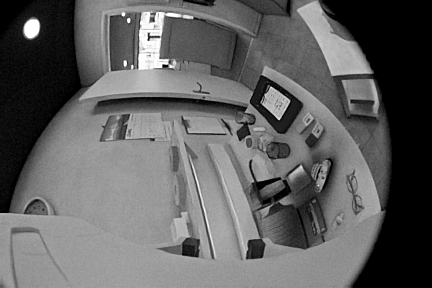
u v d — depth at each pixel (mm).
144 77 1106
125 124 831
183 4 675
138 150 705
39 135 672
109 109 953
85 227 51
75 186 509
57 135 704
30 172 473
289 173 374
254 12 630
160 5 674
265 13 543
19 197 348
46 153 589
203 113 1058
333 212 154
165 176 624
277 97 387
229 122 1019
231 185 585
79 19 512
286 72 812
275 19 500
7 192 279
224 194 594
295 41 476
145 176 609
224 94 1050
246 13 683
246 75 1487
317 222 202
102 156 647
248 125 624
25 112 450
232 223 505
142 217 485
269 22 616
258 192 301
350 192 94
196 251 74
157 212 508
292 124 347
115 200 511
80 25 595
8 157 319
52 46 452
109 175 583
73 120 829
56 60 619
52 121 807
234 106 1296
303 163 311
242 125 675
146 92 852
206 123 945
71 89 1086
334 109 395
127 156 670
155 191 568
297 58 583
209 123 951
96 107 967
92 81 1311
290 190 351
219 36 1366
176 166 514
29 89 421
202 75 1439
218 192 601
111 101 1047
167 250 62
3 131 248
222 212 537
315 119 237
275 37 695
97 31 771
